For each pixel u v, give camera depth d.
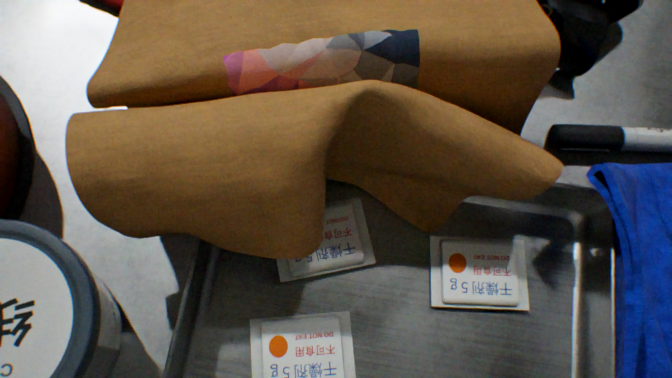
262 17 0.318
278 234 0.298
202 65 0.315
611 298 0.325
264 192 0.282
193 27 0.323
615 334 0.318
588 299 0.352
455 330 0.351
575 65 0.396
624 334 0.307
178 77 0.316
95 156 0.274
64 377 0.264
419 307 0.354
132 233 0.317
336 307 0.352
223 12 0.323
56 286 0.278
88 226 0.366
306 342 0.338
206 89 0.322
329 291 0.355
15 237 0.285
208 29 0.320
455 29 0.320
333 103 0.279
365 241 0.362
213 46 0.316
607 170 0.314
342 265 0.355
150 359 0.342
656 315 0.346
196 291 0.338
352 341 0.346
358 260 0.356
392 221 0.371
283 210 0.289
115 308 0.333
